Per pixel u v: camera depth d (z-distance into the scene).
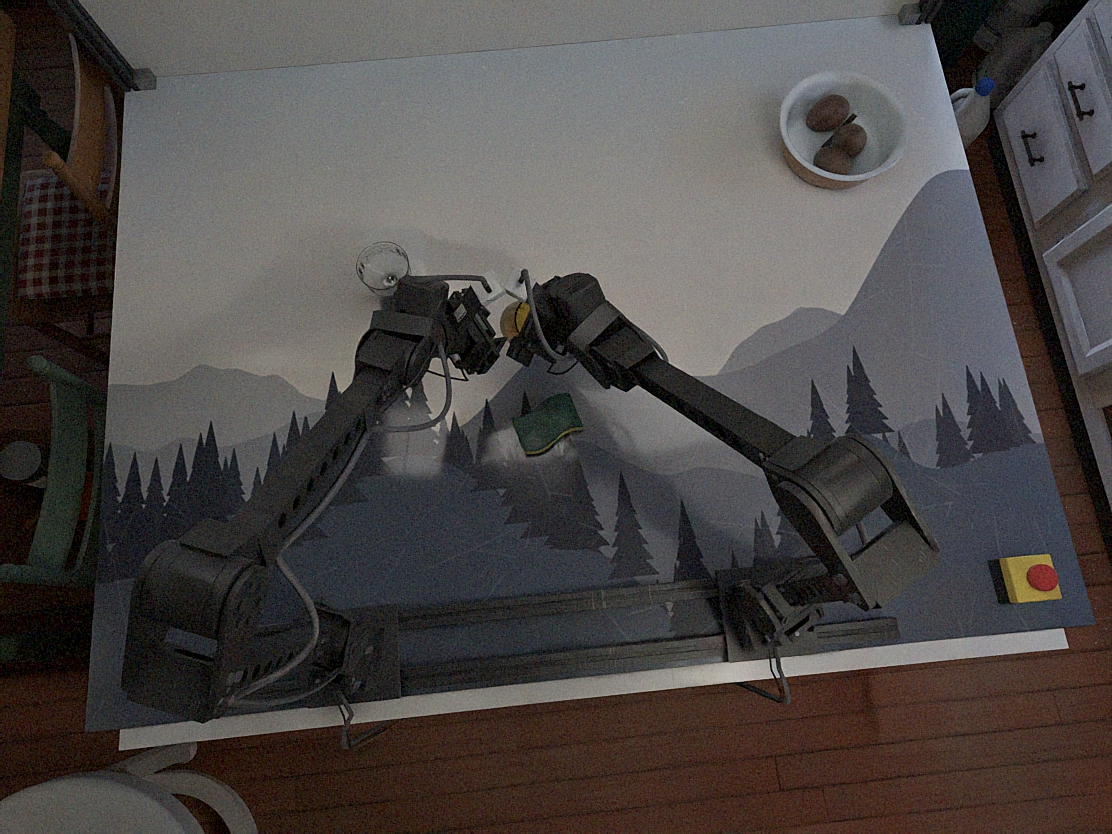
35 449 1.483
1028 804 1.861
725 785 1.871
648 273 1.312
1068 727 1.907
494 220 1.340
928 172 1.364
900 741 1.899
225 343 1.278
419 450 1.229
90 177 1.369
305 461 0.729
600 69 1.423
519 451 1.229
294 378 1.262
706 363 1.268
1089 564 2.014
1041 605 1.164
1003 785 1.872
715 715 1.914
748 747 1.894
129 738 1.118
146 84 1.396
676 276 1.311
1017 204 2.238
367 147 1.379
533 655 1.116
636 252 1.323
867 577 0.624
